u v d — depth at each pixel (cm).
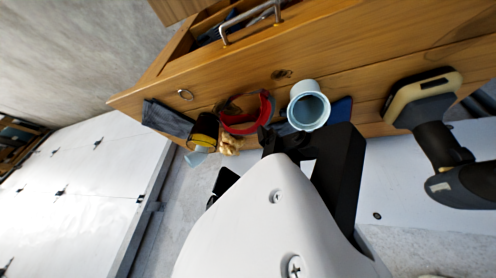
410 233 36.4
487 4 15.3
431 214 31.4
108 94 152.7
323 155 5.3
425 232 35.5
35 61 120.4
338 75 24.4
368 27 17.9
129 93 32.3
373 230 39.2
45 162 170.8
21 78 139.7
